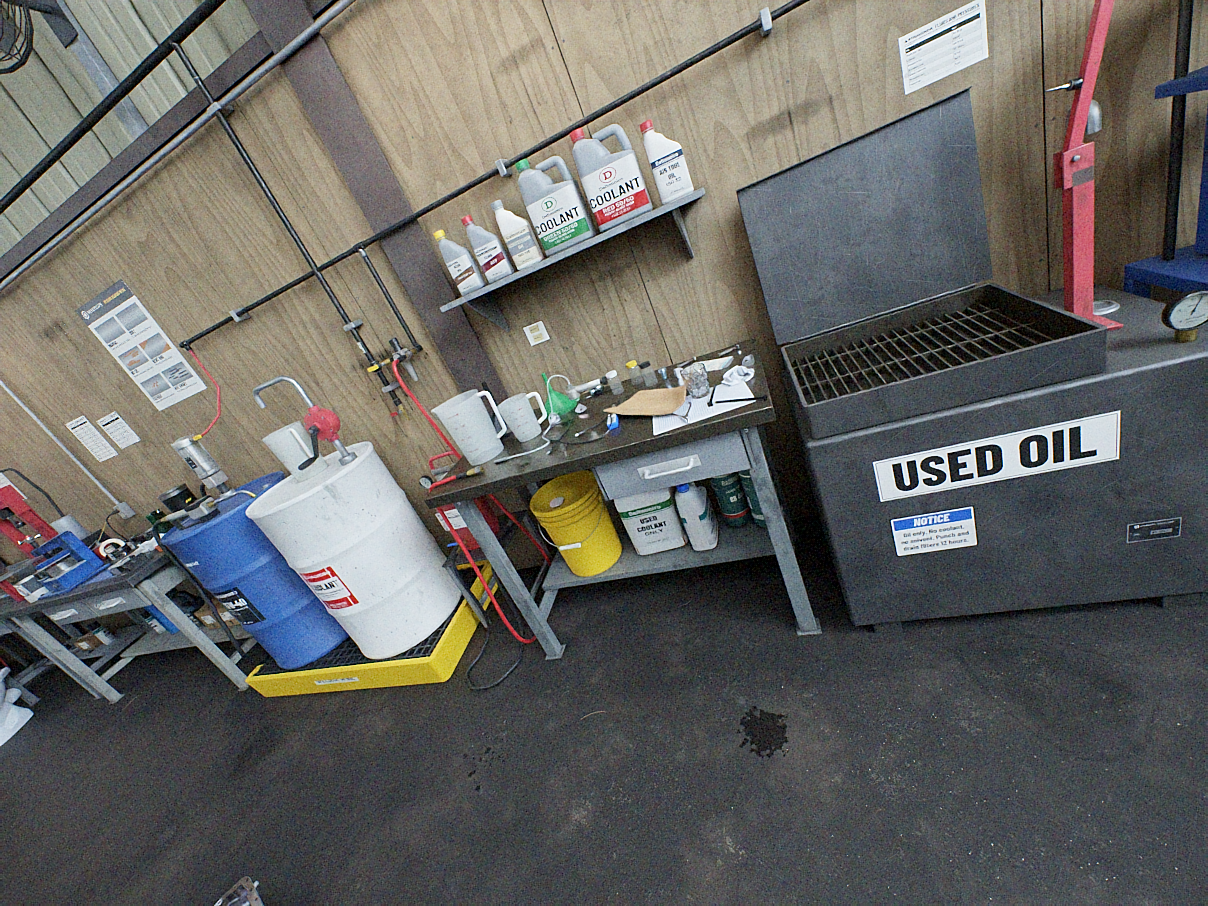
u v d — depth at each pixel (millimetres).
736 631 1784
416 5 1550
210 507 2272
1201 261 1246
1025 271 1538
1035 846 1020
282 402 2492
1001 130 1390
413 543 2248
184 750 2511
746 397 1357
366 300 2101
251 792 2059
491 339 2060
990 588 1369
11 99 2248
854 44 1370
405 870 1505
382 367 2196
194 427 2726
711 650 1755
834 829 1174
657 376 1841
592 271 1831
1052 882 968
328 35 1645
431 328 2064
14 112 2254
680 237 1708
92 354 2623
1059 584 1317
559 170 1568
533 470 1523
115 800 2381
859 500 1326
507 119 1649
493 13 1516
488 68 1590
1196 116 1295
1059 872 976
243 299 2238
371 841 1637
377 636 2195
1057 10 1257
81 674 3206
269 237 2057
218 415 2433
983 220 1415
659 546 1988
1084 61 1020
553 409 1906
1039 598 1351
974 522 1283
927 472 1245
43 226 2285
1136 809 1009
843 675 1487
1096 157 1375
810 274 1583
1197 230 1249
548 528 1970
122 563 2457
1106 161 1374
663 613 2005
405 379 2256
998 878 1001
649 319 1872
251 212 2020
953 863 1045
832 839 1160
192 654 3477
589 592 2312
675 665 1761
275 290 2177
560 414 1899
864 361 1485
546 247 1668
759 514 1835
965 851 1054
